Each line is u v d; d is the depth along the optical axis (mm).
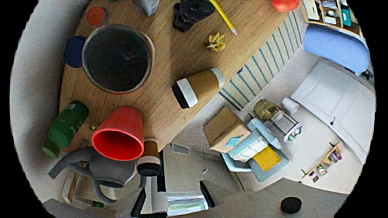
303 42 1171
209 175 1636
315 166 980
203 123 1531
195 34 199
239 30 211
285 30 1017
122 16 149
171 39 194
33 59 69
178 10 142
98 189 175
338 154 759
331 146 958
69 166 163
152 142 302
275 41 1077
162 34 185
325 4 499
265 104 1459
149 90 240
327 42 800
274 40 1068
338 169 703
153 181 786
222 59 241
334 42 701
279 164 1419
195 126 1524
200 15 100
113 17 145
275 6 169
